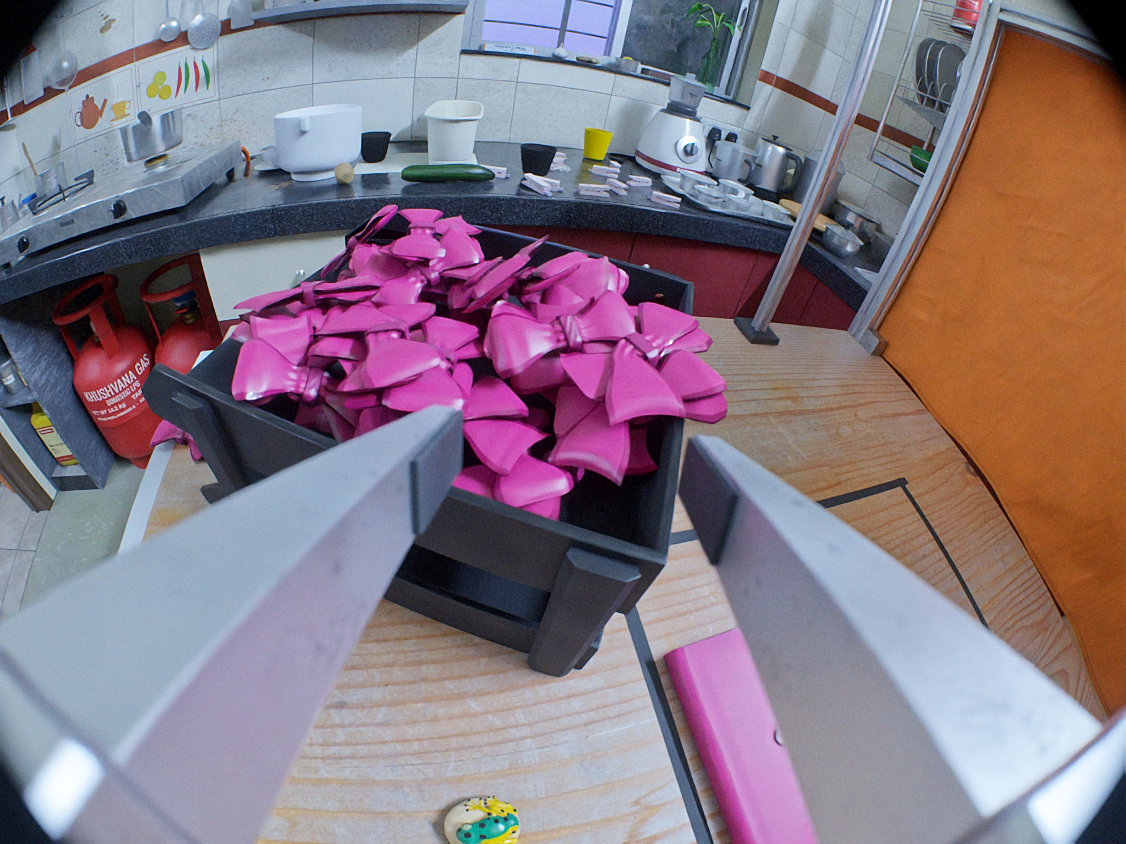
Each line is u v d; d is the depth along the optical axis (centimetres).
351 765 21.3
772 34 102.7
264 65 78.0
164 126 56.3
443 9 80.3
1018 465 47.7
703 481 8.8
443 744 23.8
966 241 52.7
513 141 119.8
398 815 19.7
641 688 28.7
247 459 21.9
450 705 25.9
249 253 70.9
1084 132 23.2
